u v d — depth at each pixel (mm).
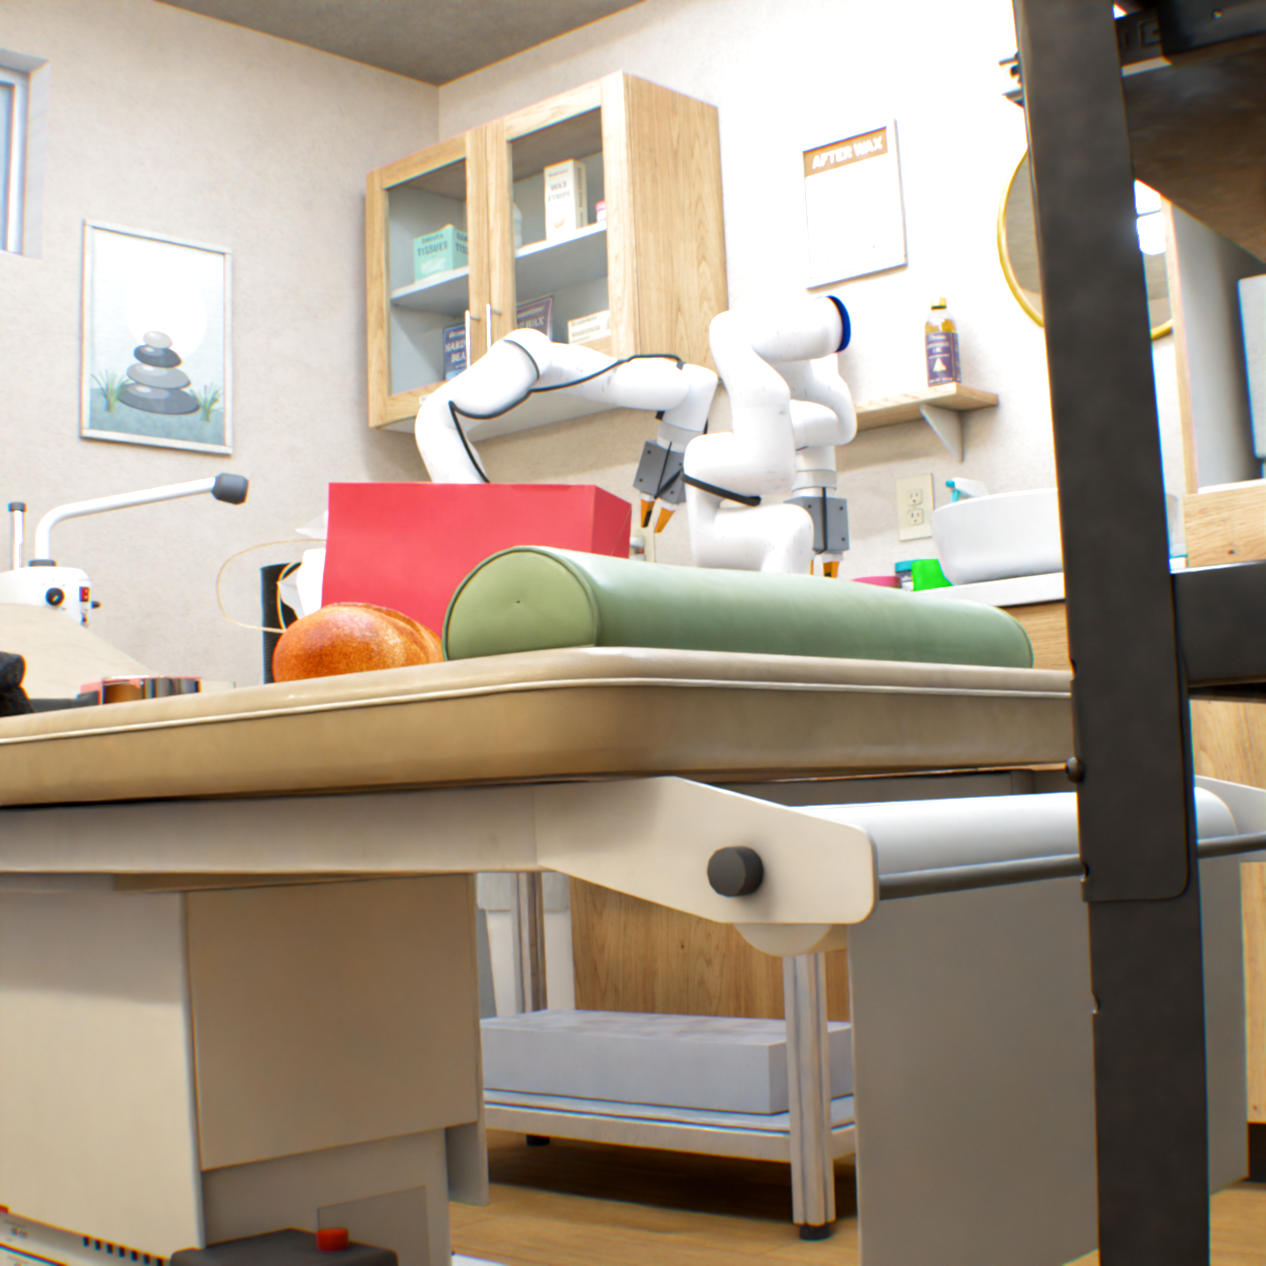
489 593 1185
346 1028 1718
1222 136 984
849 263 3639
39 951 1753
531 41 4232
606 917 3266
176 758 1299
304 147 4152
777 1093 2505
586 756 1062
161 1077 1608
